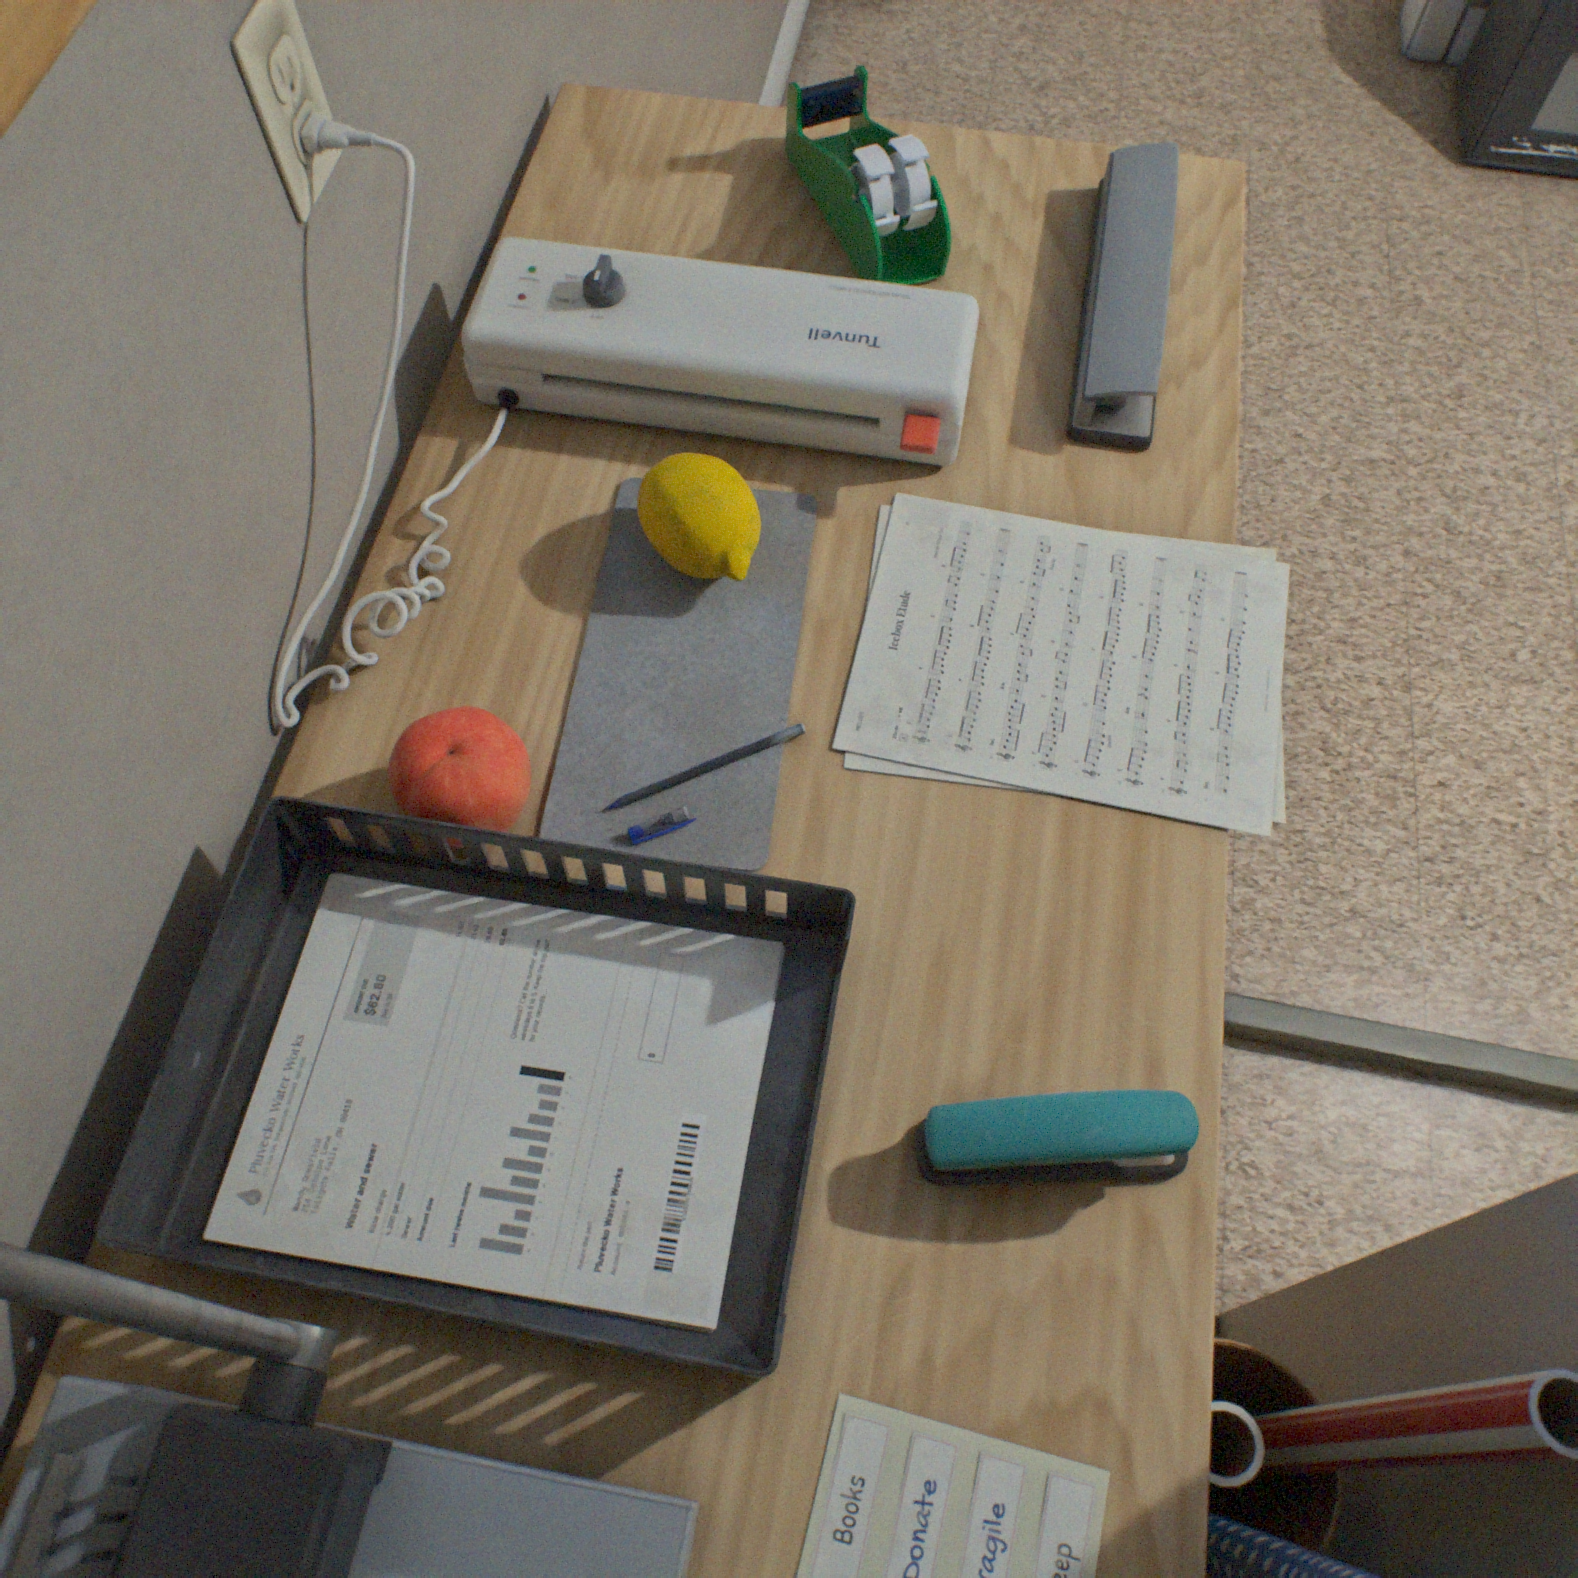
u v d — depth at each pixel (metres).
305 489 0.852
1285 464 1.952
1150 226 1.008
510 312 0.933
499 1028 0.762
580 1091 0.745
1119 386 0.935
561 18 1.185
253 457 0.782
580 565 0.923
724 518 0.859
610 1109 0.740
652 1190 0.720
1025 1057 0.761
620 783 0.840
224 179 0.706
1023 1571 0.641
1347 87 2.360
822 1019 0.767
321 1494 0.554
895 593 0.910
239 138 0.713
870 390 0.905
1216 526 0.940
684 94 1.682
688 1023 0.763
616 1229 0.710
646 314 0.932
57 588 0.624
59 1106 0.690
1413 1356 0.937
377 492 0.961
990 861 0.819
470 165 1.034
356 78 0.831
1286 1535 1.015
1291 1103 1.512
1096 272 1.007
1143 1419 0.673
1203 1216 0.720
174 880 0.768
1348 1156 1.484
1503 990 1.575
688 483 0.862
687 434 0.979
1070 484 0.957
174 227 0.669
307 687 0.899
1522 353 2.057
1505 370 2.041
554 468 0.964
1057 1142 0.684
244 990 0.763
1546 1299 0.777
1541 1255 0.790
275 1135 0.732
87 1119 0.717
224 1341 0.536
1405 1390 0.941
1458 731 1.741
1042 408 0.991
